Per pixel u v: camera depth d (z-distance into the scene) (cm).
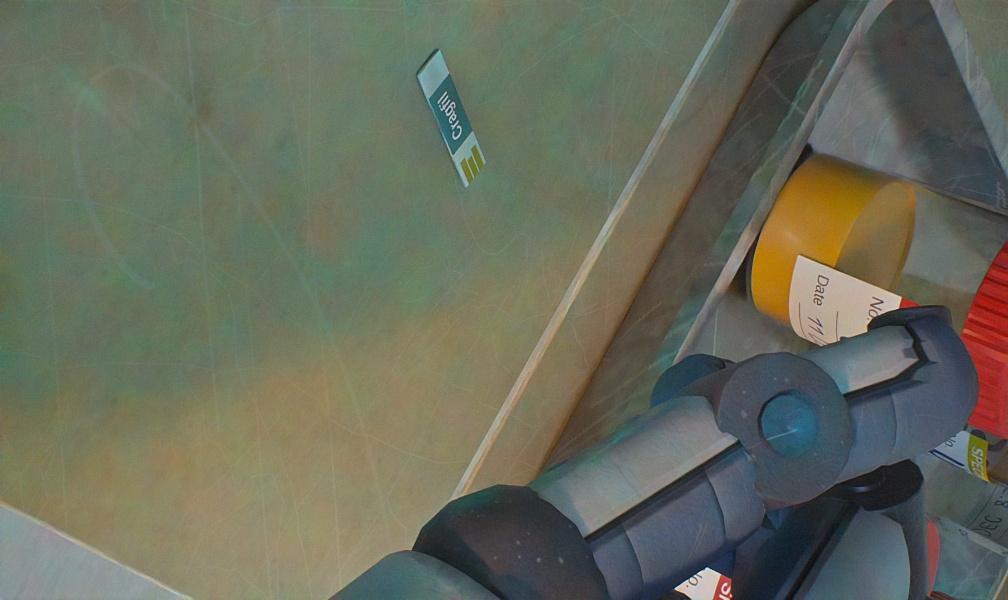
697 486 19.2
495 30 36.0
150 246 30.8
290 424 35.3
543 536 18.5
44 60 27.7
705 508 19.2
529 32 36.8
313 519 36.9
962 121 50.0
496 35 36.0
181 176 30.8
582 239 41.0
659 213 43.2
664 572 19.2
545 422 42.5
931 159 52.4
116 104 29.1
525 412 41.7
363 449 37.4
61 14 27.7
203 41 30.1
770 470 19.6
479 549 18.4
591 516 18.9
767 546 21.0
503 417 41.2
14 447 30.0
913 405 20.3
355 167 34.1
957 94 48.7
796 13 44.9
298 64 32.0
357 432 37.0
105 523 32.3
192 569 34.5
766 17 43.9
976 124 50.0
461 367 39.1
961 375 20.6
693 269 42.3
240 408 34.0
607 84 39.6
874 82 48.5
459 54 35.4
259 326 33.6
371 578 18.4
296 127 32.5
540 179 38.9
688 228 43.0
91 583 103.7
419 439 38.8
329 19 32.2
